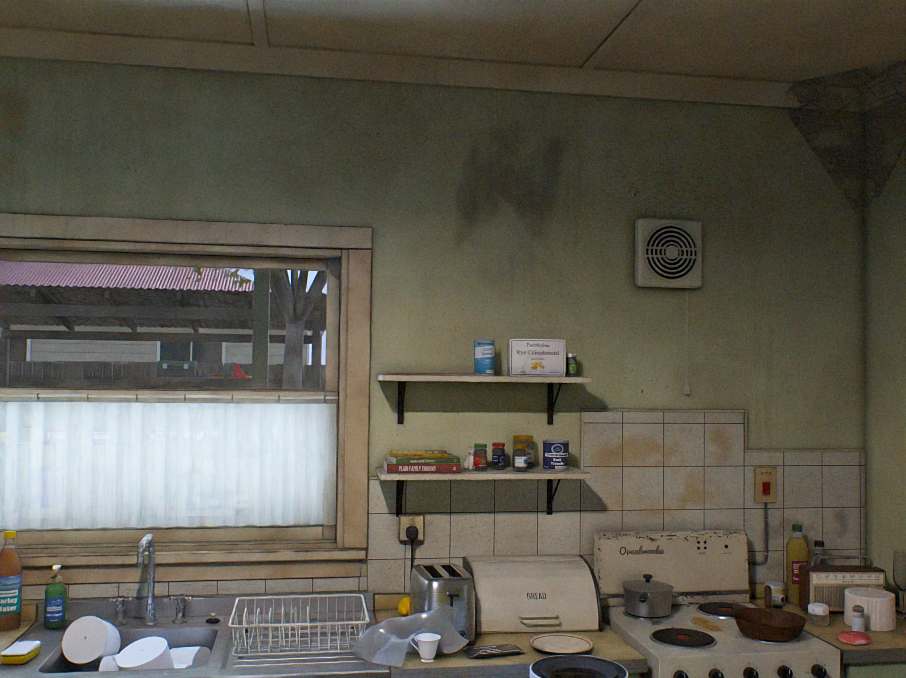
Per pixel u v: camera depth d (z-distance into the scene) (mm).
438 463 2848
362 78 3033
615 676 2169
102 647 2575
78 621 2611
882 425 3205
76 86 2888
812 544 3245
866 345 3305
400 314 3034
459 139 3090
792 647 2593
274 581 2928
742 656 2528
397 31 2795
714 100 3241
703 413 3194
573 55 2986
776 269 3267
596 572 3043
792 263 3279
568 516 3099
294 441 2993
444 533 3026
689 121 3232
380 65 3023
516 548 3065
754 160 3269
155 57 2915
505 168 3113
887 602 2806
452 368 3057
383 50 2962
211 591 2894
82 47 2871
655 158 3206
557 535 3090
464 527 3038
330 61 2994
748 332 3240
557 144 3147
